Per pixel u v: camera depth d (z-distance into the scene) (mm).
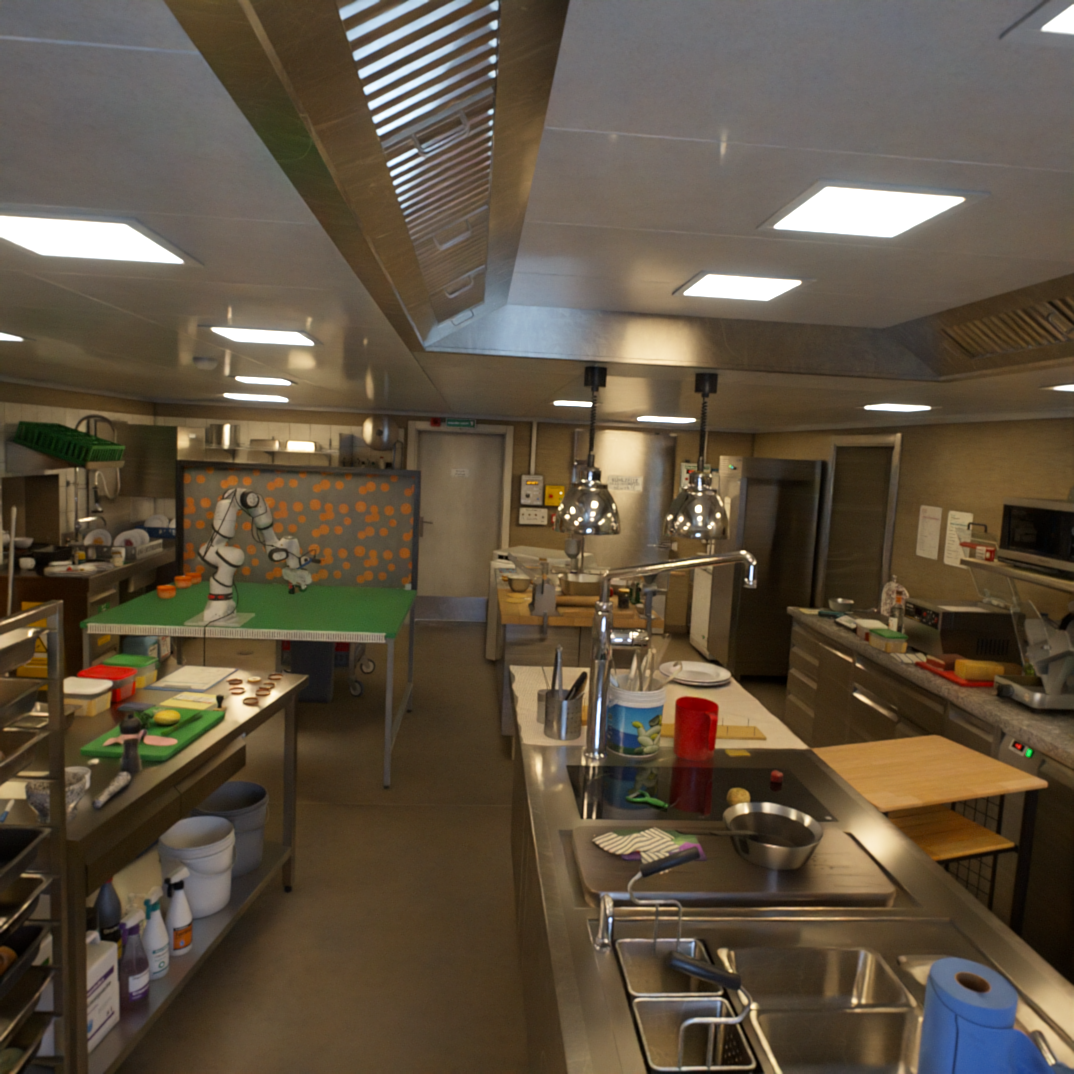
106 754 2319
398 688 6055
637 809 2151
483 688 6160
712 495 3120
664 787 2302
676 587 8344
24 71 743
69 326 2608
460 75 954
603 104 1147
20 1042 1759
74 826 1908
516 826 3185
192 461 5259
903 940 1627
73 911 1896
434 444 8255
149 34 663
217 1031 2478
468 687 6167
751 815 1990
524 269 2225
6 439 5332
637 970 1586
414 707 5636
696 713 2491
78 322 2499
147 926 2403
